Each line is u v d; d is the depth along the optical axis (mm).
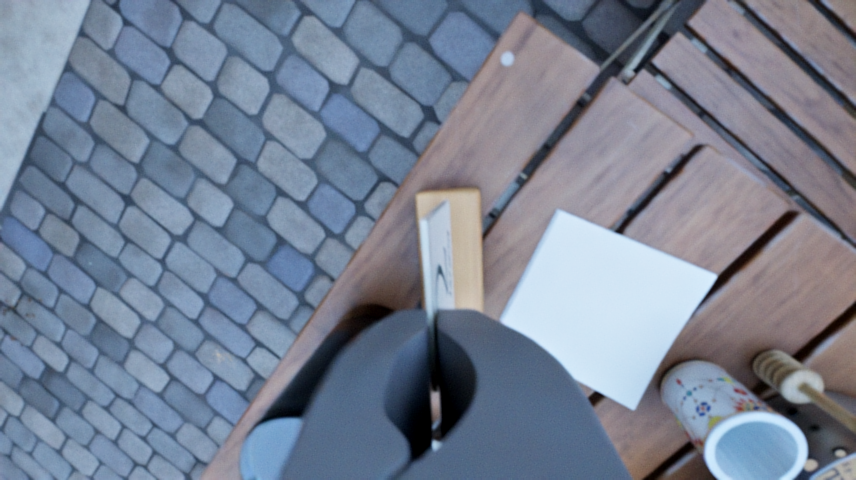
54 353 1326
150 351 1247
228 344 1188
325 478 67
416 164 251
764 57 409
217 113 1037
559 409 80
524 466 68
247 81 1004
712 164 220
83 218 1188
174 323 1207
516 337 113
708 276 230
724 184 221
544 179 238
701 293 233
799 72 406
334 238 1057
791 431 186
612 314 245
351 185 1011
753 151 429
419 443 127
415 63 918
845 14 388
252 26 973
